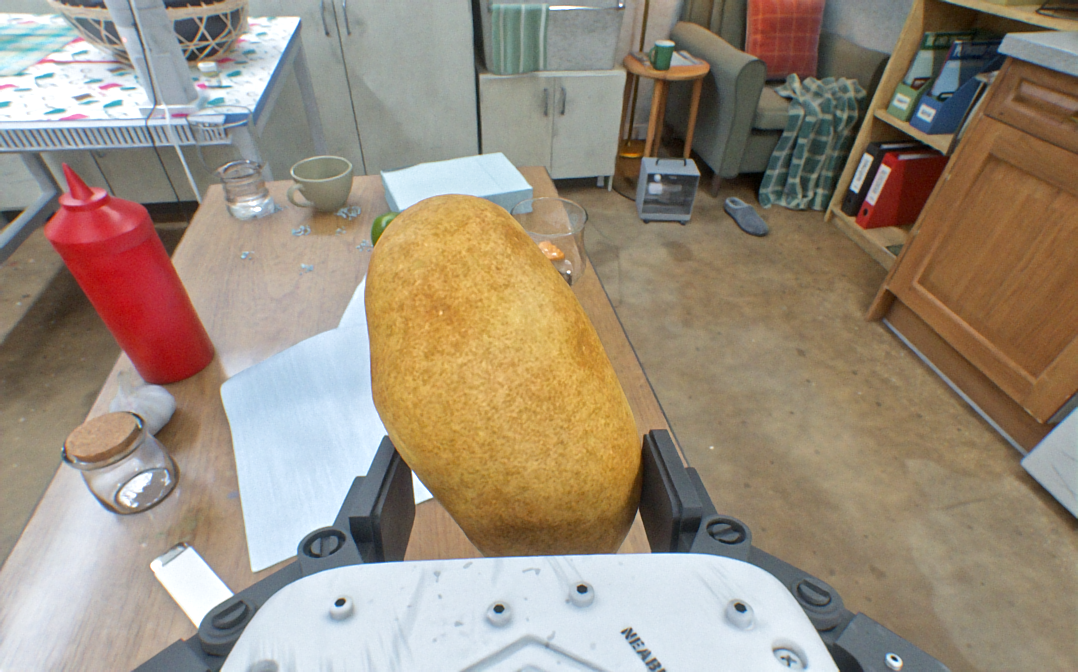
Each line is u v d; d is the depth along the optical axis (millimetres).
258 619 94
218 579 452
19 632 423
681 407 1606
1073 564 1287
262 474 530
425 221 147
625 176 2754
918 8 1926
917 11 1932
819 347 1829
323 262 806
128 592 446
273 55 1497
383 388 145
